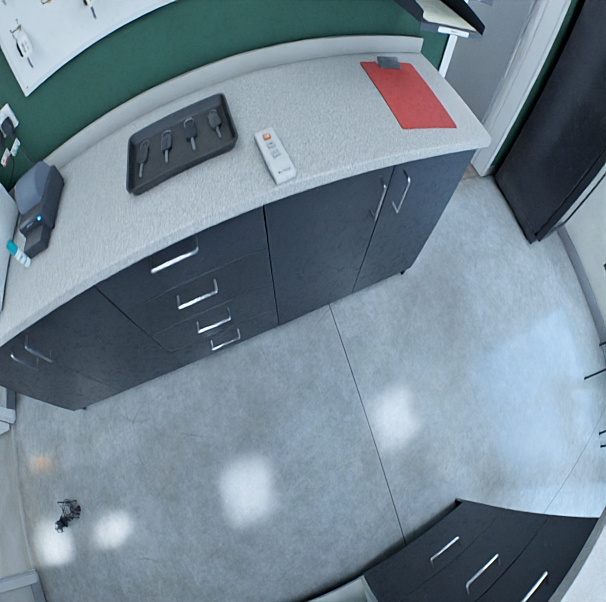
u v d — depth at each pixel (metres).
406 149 0.644
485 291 1.523
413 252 1.284
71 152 0.634
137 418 1.252
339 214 0.810
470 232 1.668
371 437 1.257
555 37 0.802
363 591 0.914
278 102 0.694
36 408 1.203
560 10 0.644
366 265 1.181
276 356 1.384
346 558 1.064
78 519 1.022
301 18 0.679
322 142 0.639
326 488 1.179
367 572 0.932
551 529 0.451
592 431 1.164
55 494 1.045
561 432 1.197
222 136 0.641
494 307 1.488
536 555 0.422
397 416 1.289
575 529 0.364
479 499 1.122
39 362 0.681
